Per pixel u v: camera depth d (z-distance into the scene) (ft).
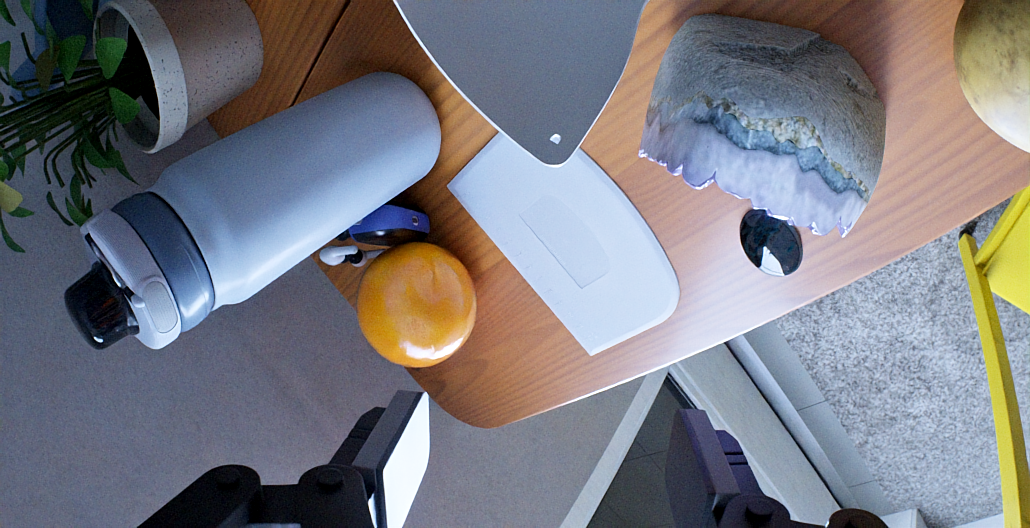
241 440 1.325
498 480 1.711
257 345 1.470
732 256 0.923
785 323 3.545
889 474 3.556
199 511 0.263
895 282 2.976
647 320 1.077
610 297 1.099
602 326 1.145
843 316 3.276
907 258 2.871
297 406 1.459
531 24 0.659
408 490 0.393
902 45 0.623
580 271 1.109
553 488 1.812
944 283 2.785
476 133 1.089
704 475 0.327
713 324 1.007
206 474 0.298
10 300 1.091
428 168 1.108
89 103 1.017
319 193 0.850
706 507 0.310
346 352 1.622
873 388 3.356
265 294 1.551
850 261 0.807
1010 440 1.404
